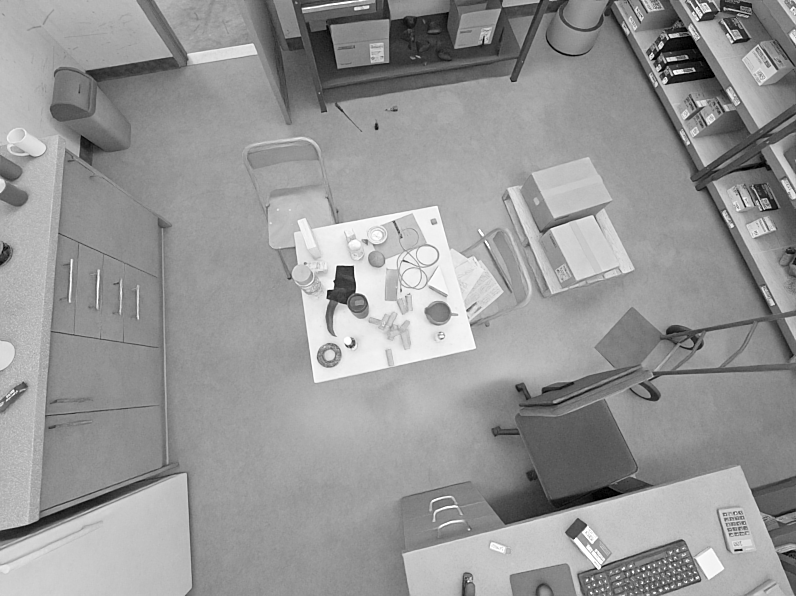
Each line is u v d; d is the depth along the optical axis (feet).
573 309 7.395
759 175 7.906
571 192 6.997
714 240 7.888
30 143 4.730
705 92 8.048
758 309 7.428
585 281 7.192
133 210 6.619
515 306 5.106
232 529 6.180
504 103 8.943
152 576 5.008
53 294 4.603
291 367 7.002
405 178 8.276
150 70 9.095
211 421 6.696
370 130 8.663
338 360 4.588
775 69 6.711
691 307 7.429
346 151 8.480
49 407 4.242
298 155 5.892
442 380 6.955
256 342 7.139
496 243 5.555
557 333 7.245
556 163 8.436
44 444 4.088
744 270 7.684
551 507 6.323
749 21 7.571
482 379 6.967
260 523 6.212
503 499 6.356
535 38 9.606
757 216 7.600
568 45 9.179
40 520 4.429
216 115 8.762
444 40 8.681
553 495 5.058
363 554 6.090
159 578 5.131
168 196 8.089
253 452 6.547
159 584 5.105
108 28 7.946
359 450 6.574
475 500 5.385
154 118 8.724
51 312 4.388
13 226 4.598
